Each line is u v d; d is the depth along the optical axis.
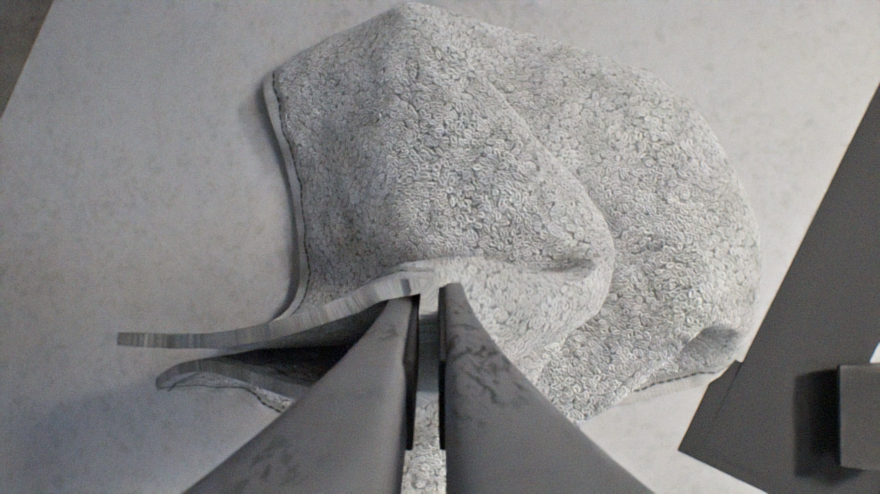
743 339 0.206
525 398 0.082
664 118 0.204
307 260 0.233
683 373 0.221
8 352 0.252
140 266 0.247
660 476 0.226
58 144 0.252
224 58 0.245
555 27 0.232
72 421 0.249
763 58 0.224
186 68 0.246
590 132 0.204
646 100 0.205
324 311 0.130
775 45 0.224
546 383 0.215
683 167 0.200
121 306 0.248
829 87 0.222
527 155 0.187
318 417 0.078
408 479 0.203
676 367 0.221
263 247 0.242
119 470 0.247
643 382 0.210
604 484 0.064
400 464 0.085
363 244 0.210
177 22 0.247
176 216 0.246
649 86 0.207
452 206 0.190
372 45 0.205
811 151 0.222
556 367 0.214
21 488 0.251
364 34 0.209
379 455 0.071
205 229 0.245
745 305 0.199
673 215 0.199
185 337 0.159
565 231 0.182
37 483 0.250
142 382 0.246
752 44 0.225
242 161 0.244
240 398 0.238
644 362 0.203
